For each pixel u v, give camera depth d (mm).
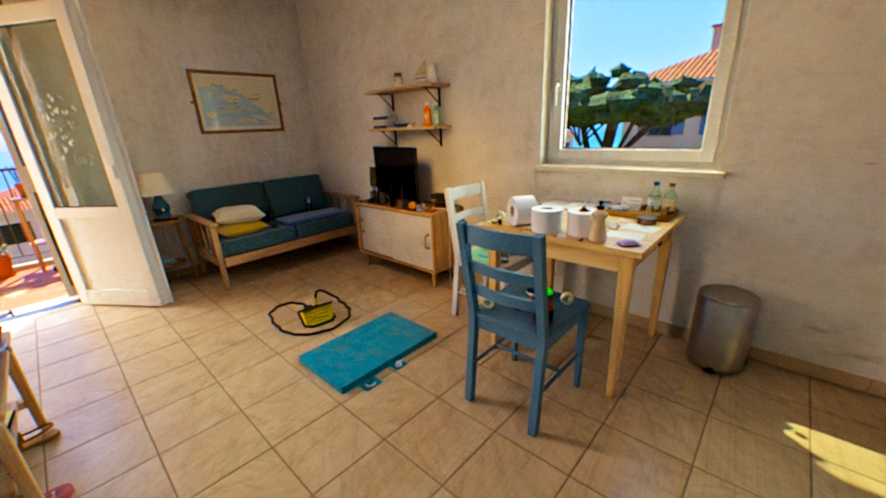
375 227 3345
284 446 1551
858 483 1281
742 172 1784
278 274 3471
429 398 1793
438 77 2849
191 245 3549
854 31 1431
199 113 3374
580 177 2324
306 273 3465
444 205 3040
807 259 1711
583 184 2324
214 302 2945
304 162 4219
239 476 1421
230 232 3137
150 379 2023
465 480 1368
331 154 4130
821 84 1530
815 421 1551
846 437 1467
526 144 2510
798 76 1568
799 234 1706
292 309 2767
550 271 2536
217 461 1491
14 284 3512
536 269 1296
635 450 1459
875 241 1549
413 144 3229
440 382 1903
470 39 2574
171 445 1578
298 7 3795
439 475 1392
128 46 2946
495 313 1621
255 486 1378
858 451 1403
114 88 2935
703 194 1915
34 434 1665
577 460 1428
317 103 4040
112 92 2931
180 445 1577
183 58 3222
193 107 3346
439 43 2756
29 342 2455
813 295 1731
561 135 2420
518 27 2324
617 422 1599
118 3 2854
